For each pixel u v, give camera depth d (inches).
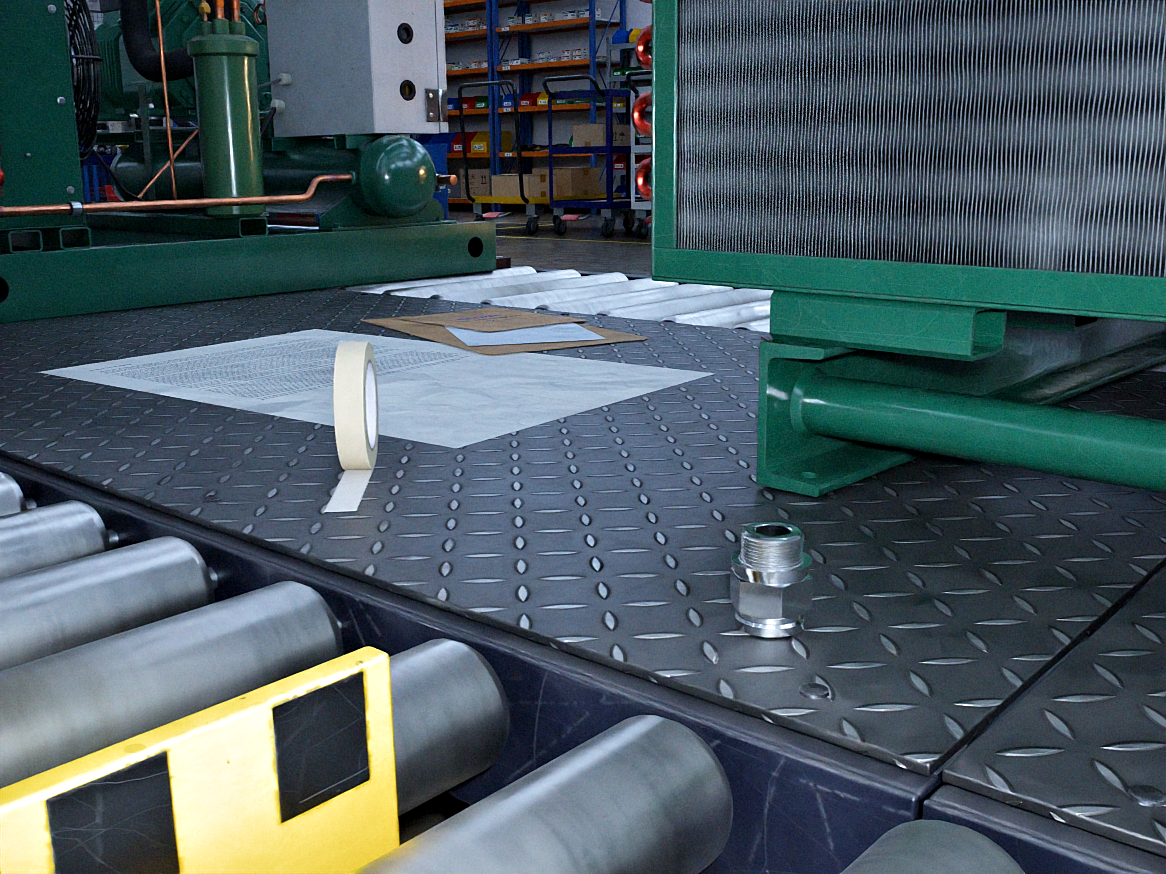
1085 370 42.09
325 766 14.85
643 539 25.20
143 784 12.91
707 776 16.27
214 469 31.39
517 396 40.57
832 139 26.69
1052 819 14.85
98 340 54.93
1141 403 38.31
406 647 22.04
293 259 73.77
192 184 90.89
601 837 14.69
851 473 29.00
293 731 14.39
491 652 20.46
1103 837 14.43
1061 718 16.93
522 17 435.90
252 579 25.21
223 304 68.42
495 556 24.22
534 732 20.10
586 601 21.70
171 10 86.84
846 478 28.74
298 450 33.36
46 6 61.07
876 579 22.64
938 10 24.48
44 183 62.34
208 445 34.08
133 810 12.86
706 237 29.57
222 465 31.79
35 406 39.94
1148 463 23.74
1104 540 24.74
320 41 79.07
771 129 27.73
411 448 33.44
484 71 429.92
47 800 12.09
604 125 283.88
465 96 464.58
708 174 29.19
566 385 42.44
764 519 26.49
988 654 19.15
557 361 47.52
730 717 17.72
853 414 28.24
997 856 13.70
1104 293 22.95
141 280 66.69
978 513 26.73
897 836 14.16
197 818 13.52
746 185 28.48
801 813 16.66
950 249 25.22
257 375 45.21
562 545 24.87
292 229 98.87
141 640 20.02
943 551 24.19
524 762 20.41
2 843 11.80
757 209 28.39
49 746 18.11
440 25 79.46
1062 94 23.07
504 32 433.10
